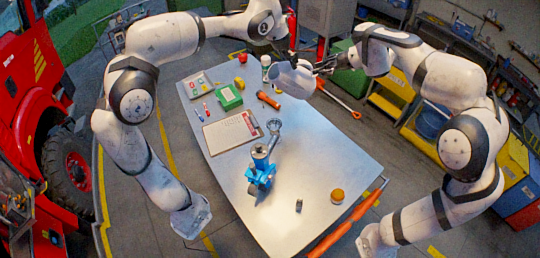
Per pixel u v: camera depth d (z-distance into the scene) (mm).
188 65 2805
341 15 2265
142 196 1224
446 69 284
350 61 678
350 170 877
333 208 733
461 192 241
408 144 1952
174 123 1924
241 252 1084
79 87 2796
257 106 1154
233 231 1204
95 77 3140
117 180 1245
